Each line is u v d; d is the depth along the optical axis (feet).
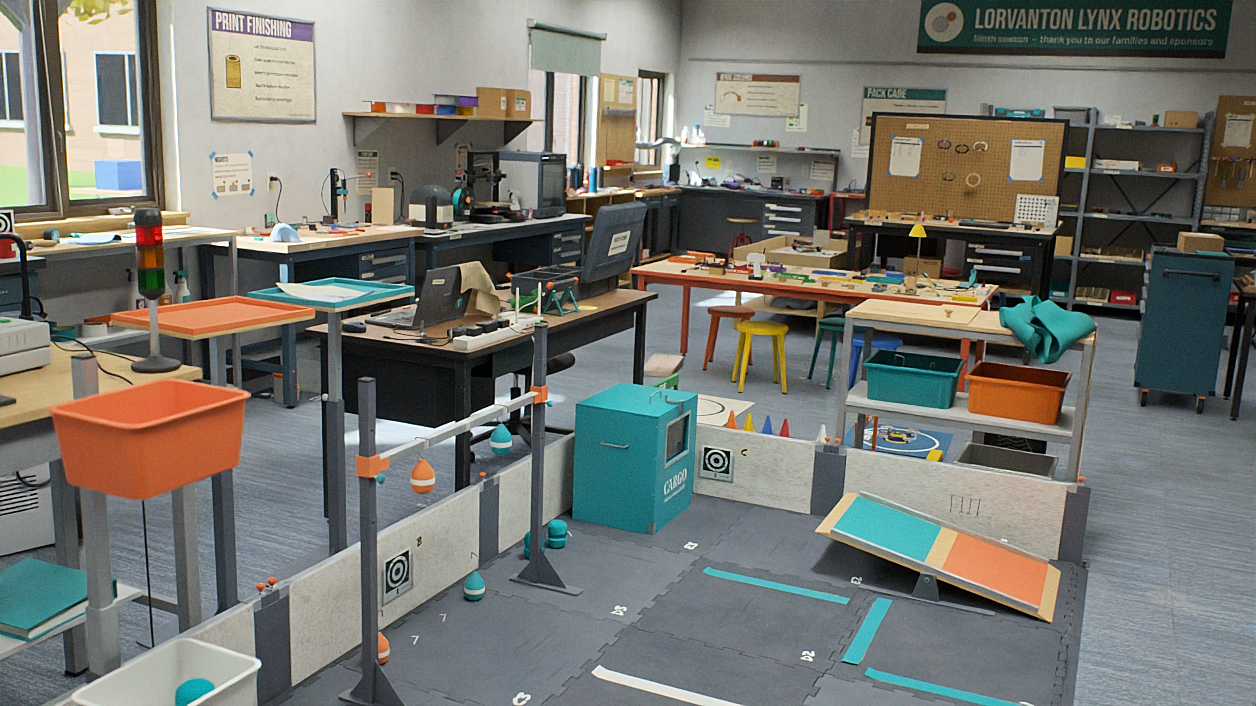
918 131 26.176
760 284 19.905
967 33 32.619
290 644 9.347
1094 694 9.904
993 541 12.791
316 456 15.772
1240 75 29.895
